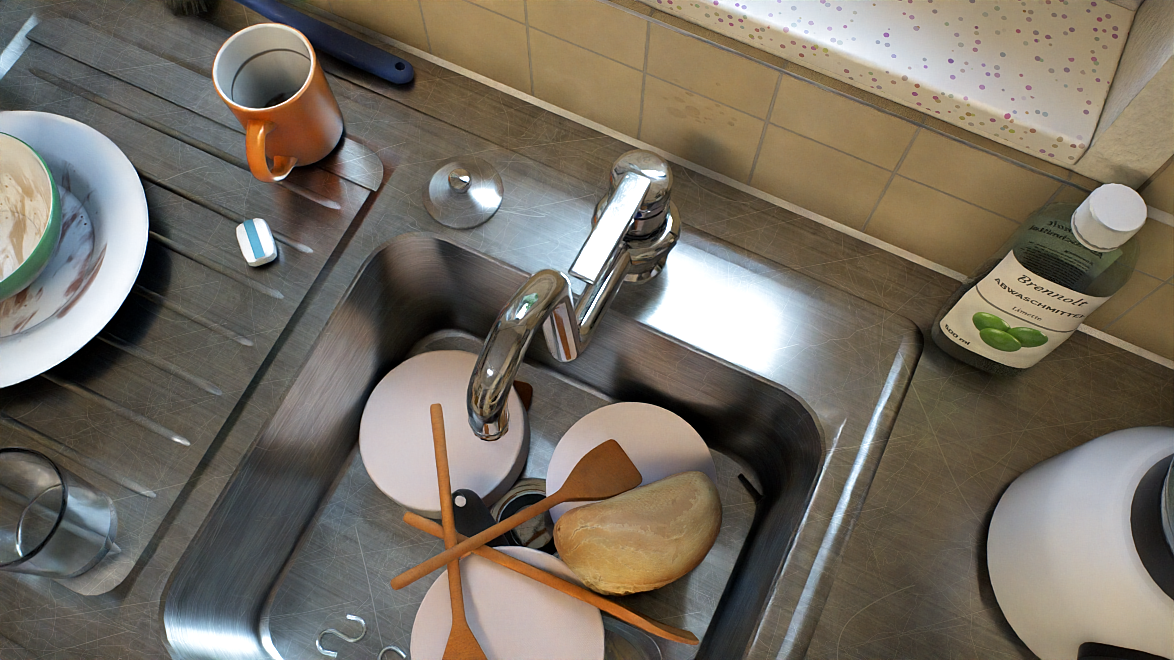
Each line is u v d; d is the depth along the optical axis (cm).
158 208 83.8
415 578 73.6
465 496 82.9
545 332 64.0
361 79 87.9
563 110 86.2
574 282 80.7
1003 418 77.0
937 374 78.3
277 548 86.9
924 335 79.4
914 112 67.4
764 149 77.9
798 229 82.7
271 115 76.2
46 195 79.8
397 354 94.6
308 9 90.3
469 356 91.8
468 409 54.4
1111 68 65.1
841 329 79.3
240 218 83.1
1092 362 78.6
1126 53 65.3
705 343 78.9
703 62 71.9
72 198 83.2
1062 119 63.8
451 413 90.0
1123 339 78.6
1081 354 78.9
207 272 81.7
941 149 68.5
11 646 70.9
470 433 89.2
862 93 67.9
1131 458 61.1
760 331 79.3
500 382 52.7
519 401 89.9
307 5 90.2
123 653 70.5
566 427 94.3
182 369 78.6
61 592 72.4
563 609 78.5
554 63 80.6
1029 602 66.7
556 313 59.0
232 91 79.9
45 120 83.7
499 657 76.9
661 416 89.4
